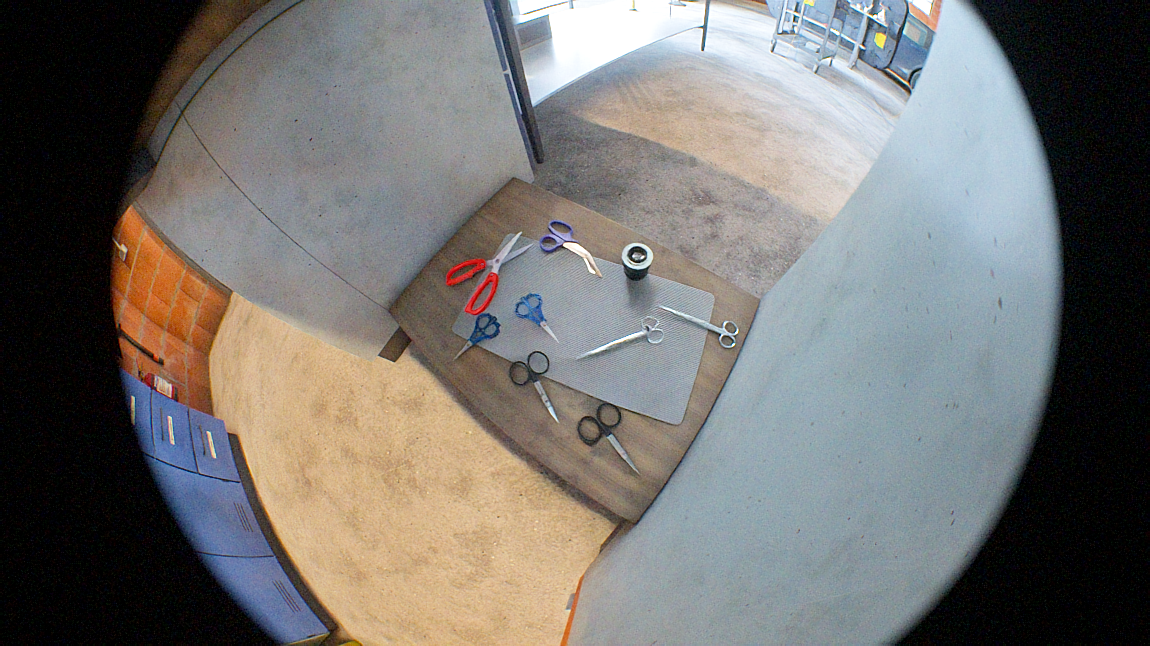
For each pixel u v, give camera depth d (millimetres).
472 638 293
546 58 1076
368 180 413
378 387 659
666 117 1112
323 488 492
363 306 522
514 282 589
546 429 451
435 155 516
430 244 627
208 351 738
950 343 57
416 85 388
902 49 1413
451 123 504
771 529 115
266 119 186
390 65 322
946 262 73
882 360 112
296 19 128
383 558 406
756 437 231
